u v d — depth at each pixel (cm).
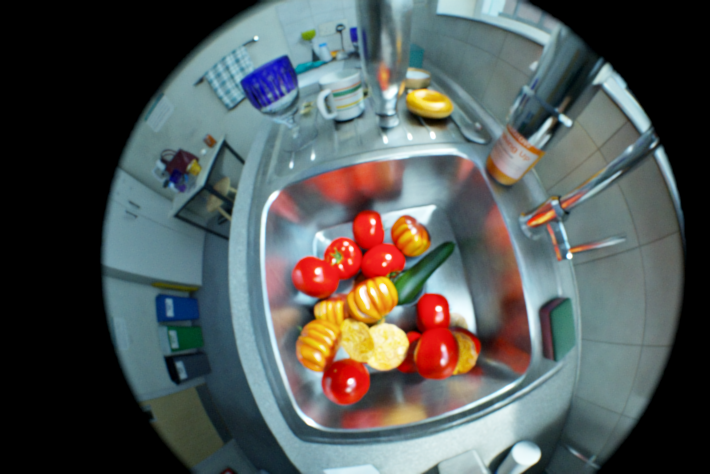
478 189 26.1
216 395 83.2
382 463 14.6
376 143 25.3
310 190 26.2
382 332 28.0
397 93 18.4
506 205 22.3
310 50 34.1
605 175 6.2
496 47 11.8
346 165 23.6
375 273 30.1
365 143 25.3
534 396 16.4
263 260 20.9
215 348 96.4
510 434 15.0
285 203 26.0
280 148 25.9
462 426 15.9
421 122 26.6
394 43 9.2
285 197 25.0
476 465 10.8
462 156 24.6
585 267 17.2
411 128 26.2
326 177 24.5
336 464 14.2
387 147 25.0
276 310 21.3
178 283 76.6
